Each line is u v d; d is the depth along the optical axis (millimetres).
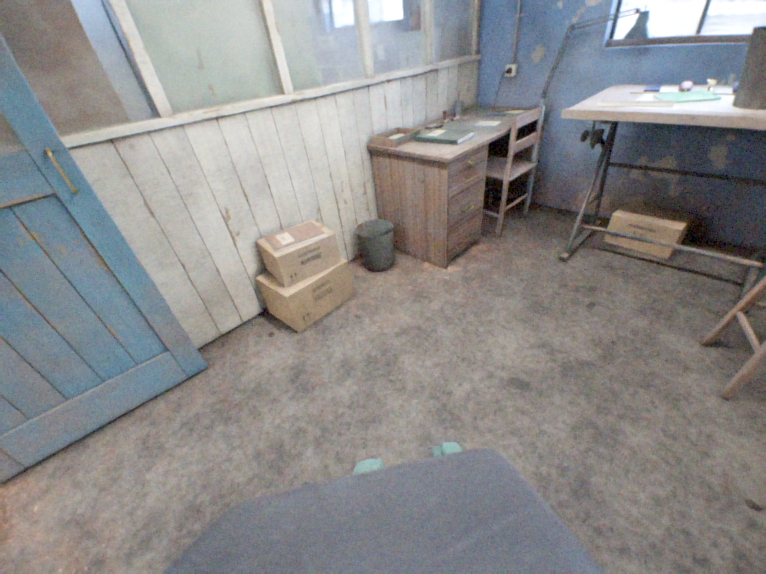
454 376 1620
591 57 2316
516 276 2215
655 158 2347
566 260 2311
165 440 1492
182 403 1638
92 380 1473
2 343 1233
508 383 1565
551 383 1549
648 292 1986
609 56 2253
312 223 2000
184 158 1541
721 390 1462
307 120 1897
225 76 1634
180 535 1198
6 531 1249
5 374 1273
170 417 1582
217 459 1401
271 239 1875
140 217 1502
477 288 2148
